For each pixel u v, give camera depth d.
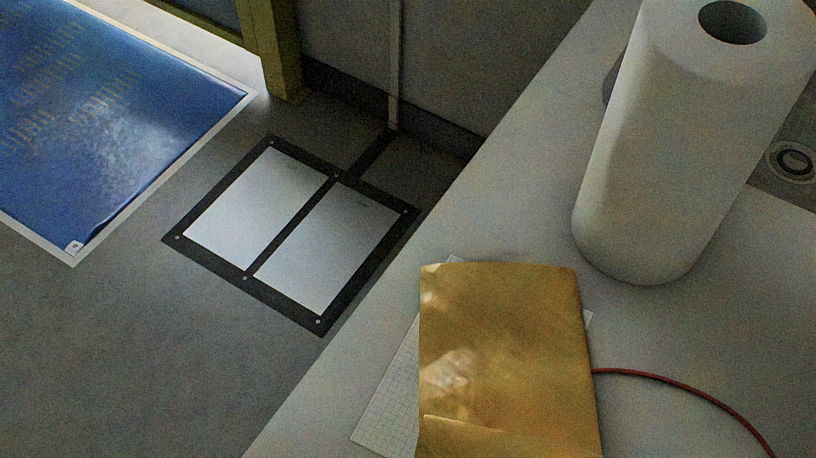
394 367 0.564
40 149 1.844
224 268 1.645
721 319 0.591
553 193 0.664
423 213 1.743
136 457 1.405
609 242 0.583
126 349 1.534
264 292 1.611
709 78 0.428
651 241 0.557
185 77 1.996
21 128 1.884
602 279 0.612
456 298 0.583
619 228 0.564
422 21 1.592
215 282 1.629
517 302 0.581
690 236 0.551
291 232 1.703
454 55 1.611
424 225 0.642
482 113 1.694
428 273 0.598
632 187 0.526
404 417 0.541
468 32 1.540
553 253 0.626
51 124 1.893
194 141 1.864
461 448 0.475
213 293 1.613
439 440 0.477
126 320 1.573
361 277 1.635
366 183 1.791
